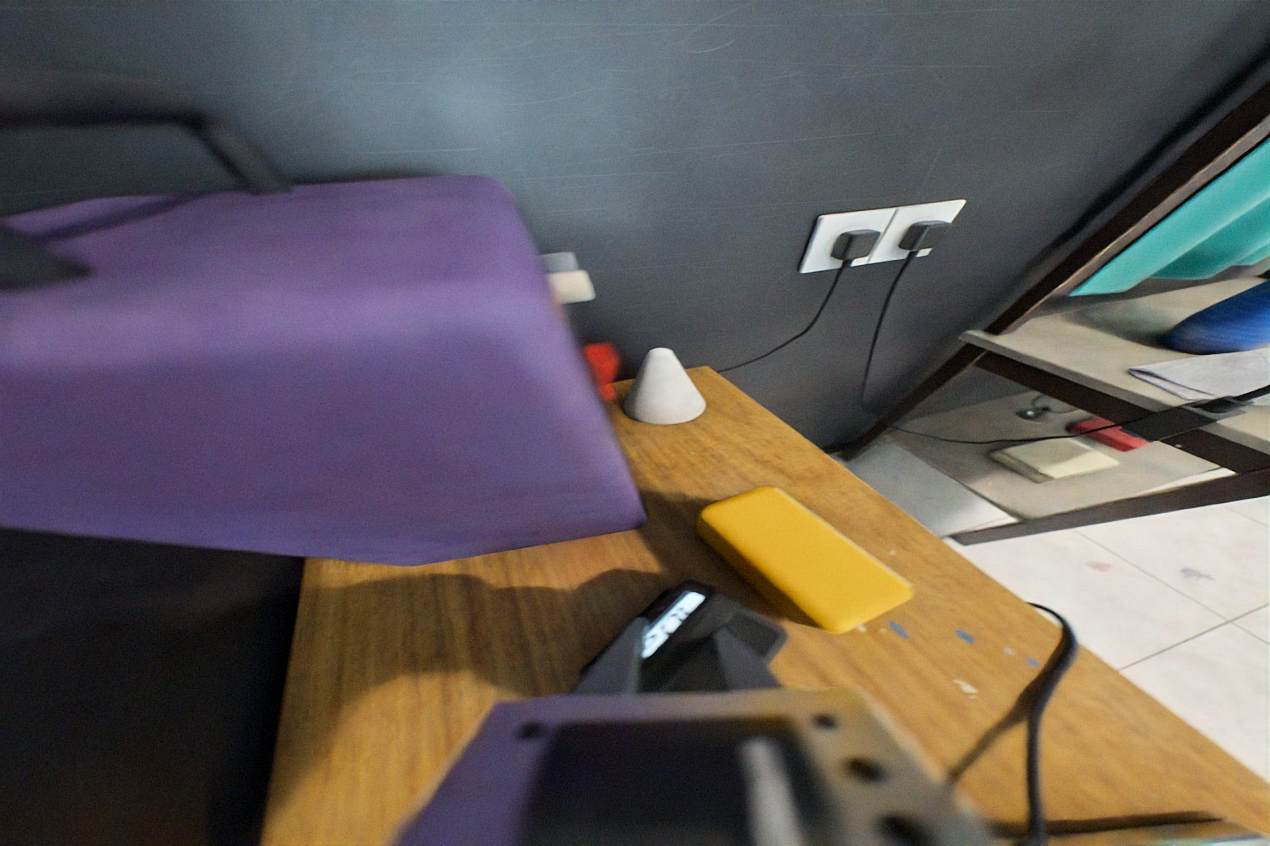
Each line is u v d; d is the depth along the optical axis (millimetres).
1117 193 480
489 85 228
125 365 63
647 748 75
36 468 84
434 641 243
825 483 331
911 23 258
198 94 200
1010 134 359
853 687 216
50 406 68
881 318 546
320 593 271
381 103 222
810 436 1091
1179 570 961
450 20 201
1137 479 913
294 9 184
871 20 250
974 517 1103
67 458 83
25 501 96
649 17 220
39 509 101
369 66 208
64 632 169
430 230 94
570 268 209
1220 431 488
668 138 281
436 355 73
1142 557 991
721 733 78
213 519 128
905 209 398
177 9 175
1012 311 633
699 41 236
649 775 69
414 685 225
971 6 258
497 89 231
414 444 104
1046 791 181
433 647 241
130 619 191
